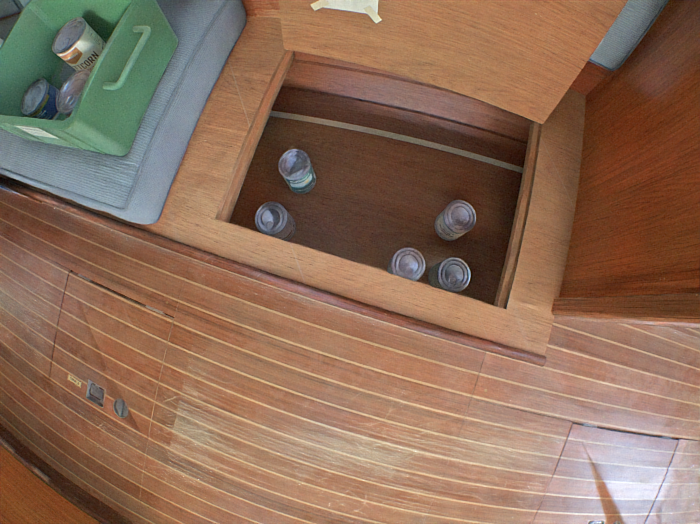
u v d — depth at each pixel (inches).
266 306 35.53
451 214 30.43
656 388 34.02
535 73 20.05
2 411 34.19
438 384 34.63
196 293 35.71
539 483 33.27
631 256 15.96
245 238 23.44
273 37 25.04
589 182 22.17
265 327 35.33
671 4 12.88
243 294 35.67
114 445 33.99
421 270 29.98
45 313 35.59
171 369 34.93
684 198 12.39
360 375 34.80
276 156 35.43
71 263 36.18
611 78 20.52
